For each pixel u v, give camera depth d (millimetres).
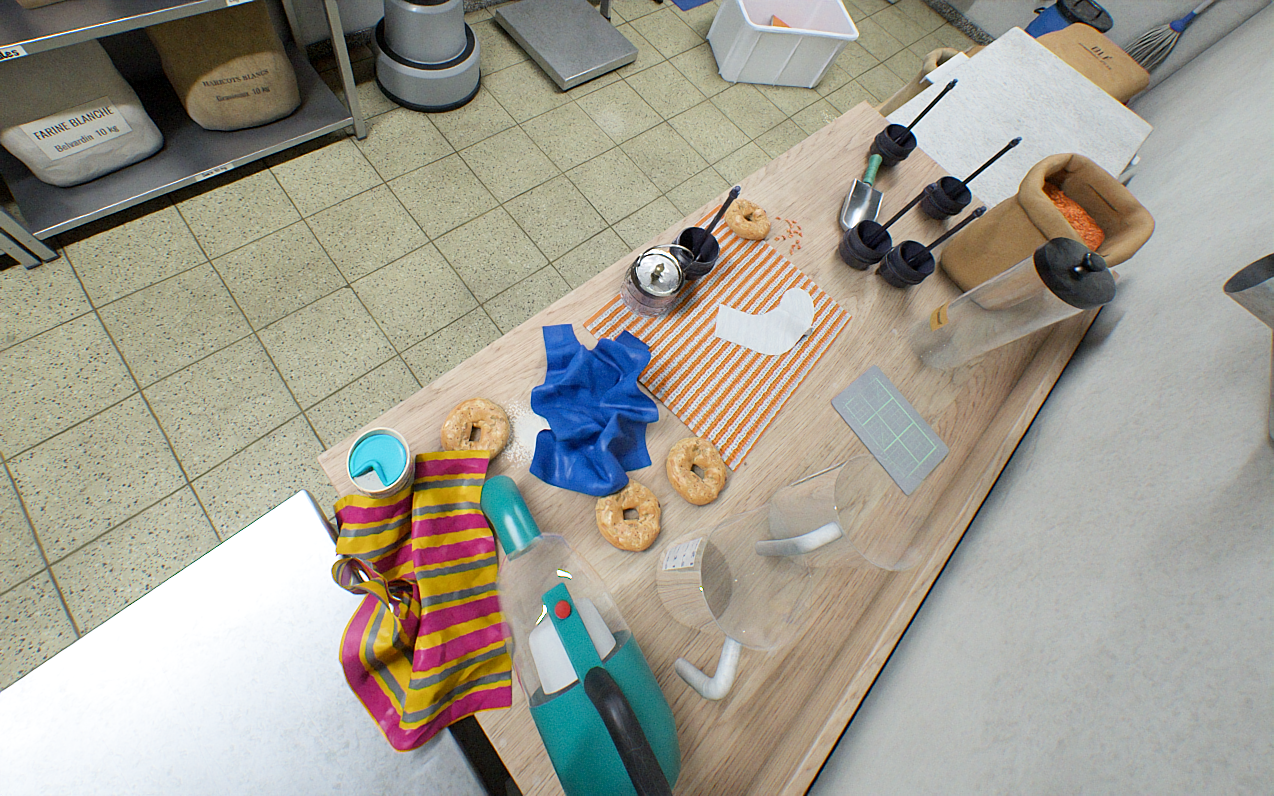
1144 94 2951
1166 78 2860
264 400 1531
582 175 2184
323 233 1817
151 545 1321
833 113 2738
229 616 594
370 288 1759
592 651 553
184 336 1567
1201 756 376
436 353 1703
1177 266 1006
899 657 678
